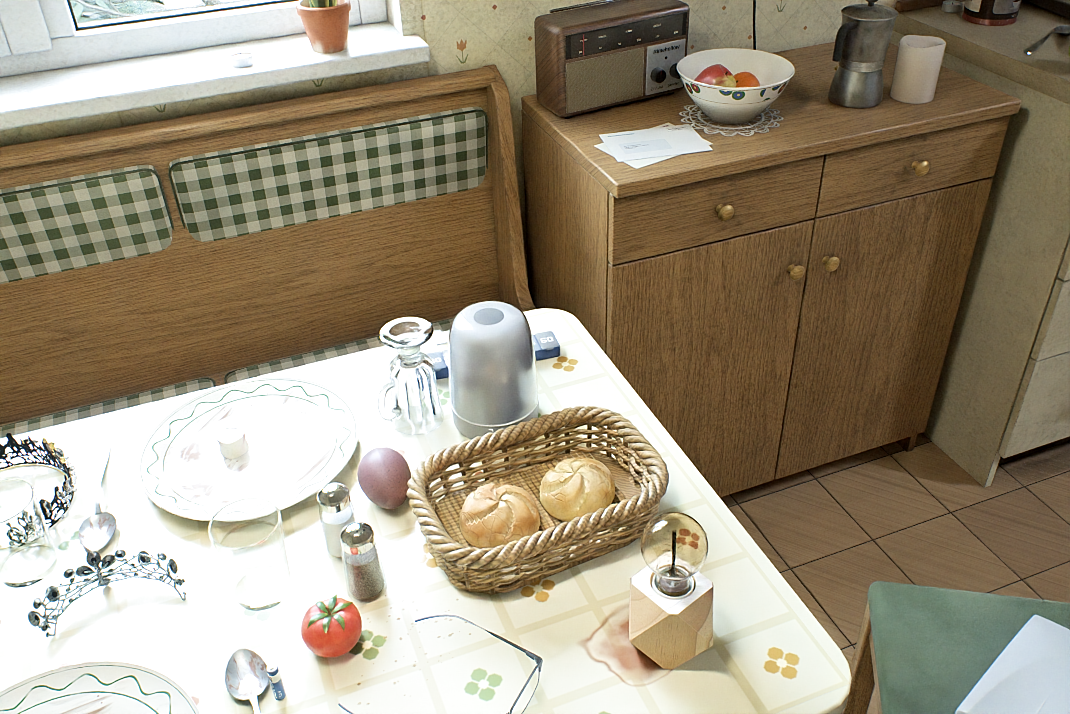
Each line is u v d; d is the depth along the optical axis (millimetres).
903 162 1702
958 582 1912
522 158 1895
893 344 1966
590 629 936
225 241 1732
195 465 1140
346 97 1653
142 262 1697
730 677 887
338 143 1691
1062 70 1707
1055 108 1717
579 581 986
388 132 1715
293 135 1673
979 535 2012
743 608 950
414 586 988
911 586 1344
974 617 1296
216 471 1131
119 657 928
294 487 1096
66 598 962
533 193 1870
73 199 1577
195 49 1654
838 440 2073
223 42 1664
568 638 928
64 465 1103
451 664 909
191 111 1614
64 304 1685
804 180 1639
